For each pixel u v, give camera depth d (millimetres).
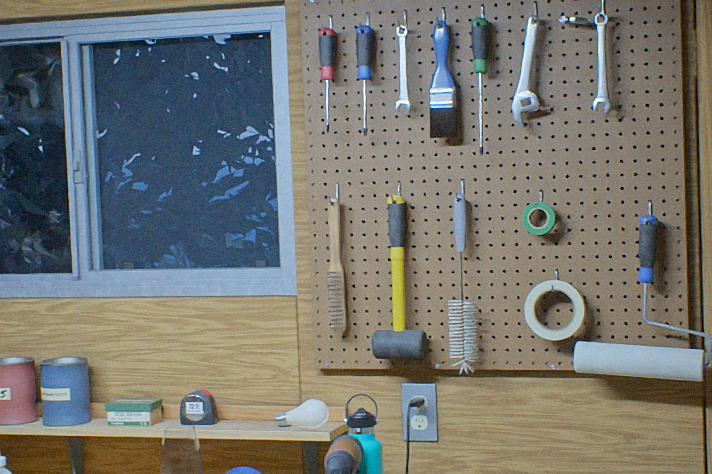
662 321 2815
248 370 3096
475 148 2897
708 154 2792
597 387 2884
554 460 2919
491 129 2885
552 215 2823
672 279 2804
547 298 2876
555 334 2826
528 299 2844
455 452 2977
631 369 2771
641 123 2801
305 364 3058
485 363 2921
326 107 2933
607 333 2847
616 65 2807
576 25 2828
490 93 2881
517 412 2934
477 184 2901
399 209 2909
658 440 2856
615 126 2815
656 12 2779
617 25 2825
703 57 2783
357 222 2978
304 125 3022
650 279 2774
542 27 2843
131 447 3187
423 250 2942
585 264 2850
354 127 2967
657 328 2818
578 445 2903
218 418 3110
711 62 2779
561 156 2849
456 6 2913
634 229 2818
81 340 3205
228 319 3101
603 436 2887
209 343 3117
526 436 2932
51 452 3245
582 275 2853
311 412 2953
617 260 2832
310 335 3050
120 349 3179
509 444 2943
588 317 2855
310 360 3054
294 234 3047
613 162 2821
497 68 2874
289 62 3023
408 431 2909
